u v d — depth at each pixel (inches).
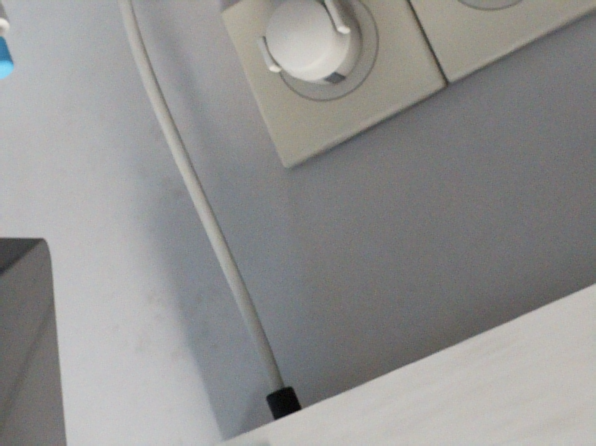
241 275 18.73
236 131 18.82
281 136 18.06
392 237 17.57
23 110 20.84
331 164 18.05
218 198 18.95
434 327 17.24
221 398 18.85
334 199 18.01
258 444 16.00
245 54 18.38
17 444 3.44
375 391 15.24
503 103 16.82
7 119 21.01
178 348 19.24
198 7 19.20
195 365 19.09
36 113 20.70
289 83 18.00
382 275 17.63
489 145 16.91
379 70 17.34
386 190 17.63
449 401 14.77
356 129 17.53
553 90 16.49
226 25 18.56
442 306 17.19
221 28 18.99
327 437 15.53
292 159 17.97
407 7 17.18
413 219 17.42
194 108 19.19
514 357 14.40
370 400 15.26
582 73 16.30
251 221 18.66
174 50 19.39
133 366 19.64
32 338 3.67
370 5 17.42
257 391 18.56
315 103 17.81
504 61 16.82
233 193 18.82
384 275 17.61
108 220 19.93
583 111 16.28
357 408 15.35
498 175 16.84
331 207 18.03
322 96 17.74
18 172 20.86
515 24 16.40
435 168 17.28
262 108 18.23
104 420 19.90
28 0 20.86
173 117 19.37
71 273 20.27
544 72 16.55
